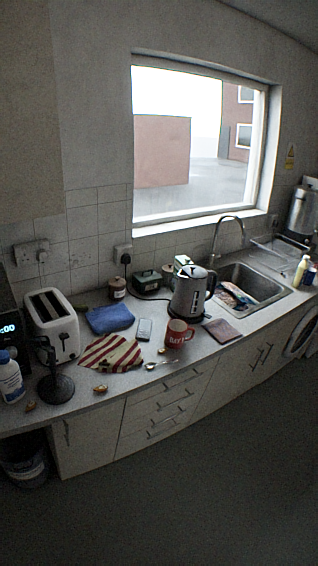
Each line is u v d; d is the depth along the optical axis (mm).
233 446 1315
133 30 832
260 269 1402
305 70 1101
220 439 1379
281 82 1108
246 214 1533
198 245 1484
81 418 918
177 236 1400
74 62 855
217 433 1419
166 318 1141
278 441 1245
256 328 998
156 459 1361
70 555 955
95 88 926
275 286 1264
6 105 621
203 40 905
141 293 1310
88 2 739
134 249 1351
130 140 1072
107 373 923
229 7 828
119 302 1280
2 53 550
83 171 1084
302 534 731
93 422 962
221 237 1519
